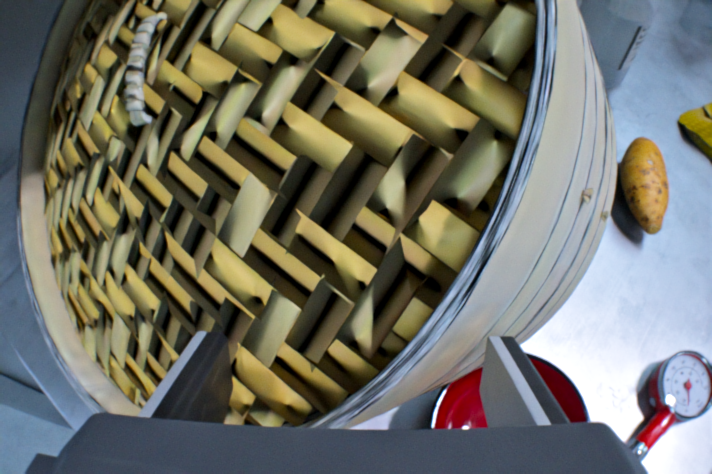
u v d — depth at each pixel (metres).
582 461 0.075
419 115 0.122
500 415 0.130
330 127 0.130
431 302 0.126
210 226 0.148
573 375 0.419
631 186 0.462
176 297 0.158
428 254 0.124
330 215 0.132
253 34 0.140
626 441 0.392
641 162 0.458
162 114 0.157
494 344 0.141
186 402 0.111
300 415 0.146
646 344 0.429
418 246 0.125
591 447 0.078
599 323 0.439
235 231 0.144
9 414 1.235
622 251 0.469
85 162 0.186
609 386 0.414
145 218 0.162
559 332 0.435
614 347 0.429
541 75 0.101
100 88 0.181
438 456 0.078
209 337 0.143
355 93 0.128
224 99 0.144
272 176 0.137
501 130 0.117
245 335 0.147
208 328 0.153
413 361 0.113
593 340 0.432
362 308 0.131
